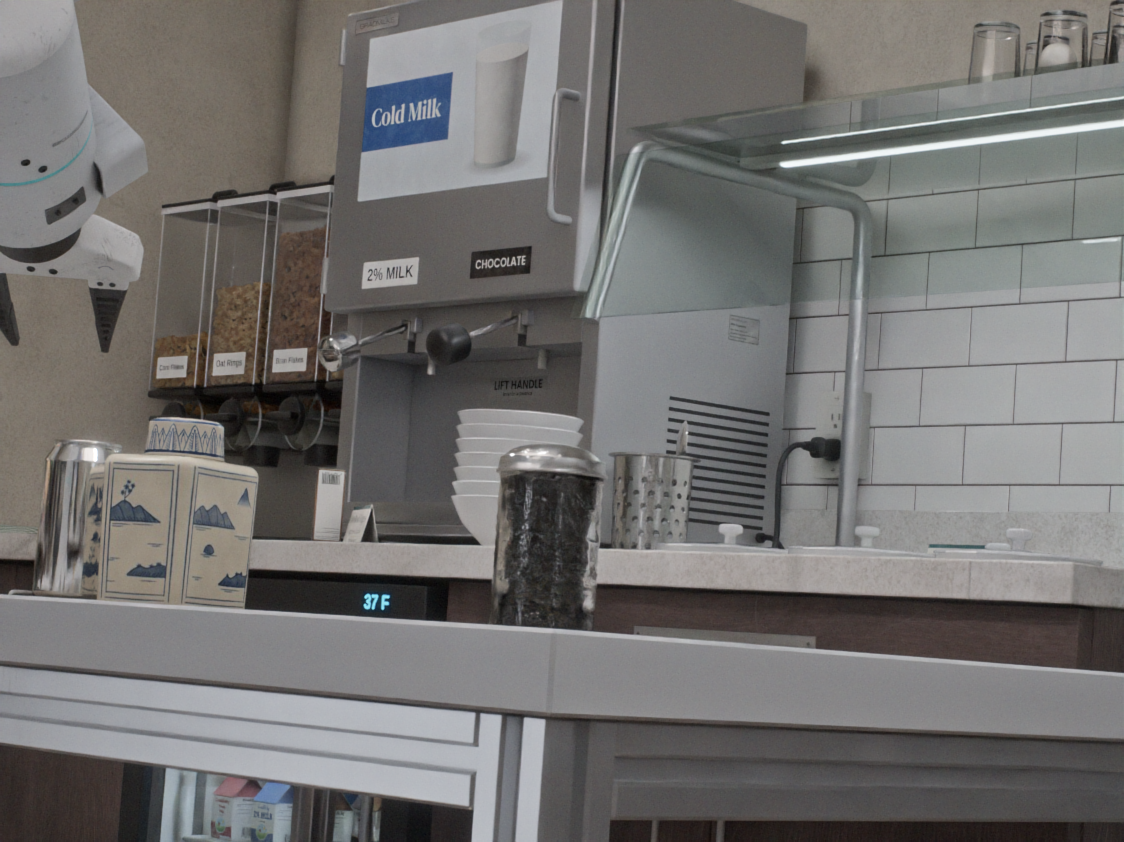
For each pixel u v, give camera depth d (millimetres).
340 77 4409
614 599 2782
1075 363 3205
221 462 1951
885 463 3414
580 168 3254
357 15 3640
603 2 3278
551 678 884
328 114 4422
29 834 3594
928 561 2441
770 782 991
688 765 958
